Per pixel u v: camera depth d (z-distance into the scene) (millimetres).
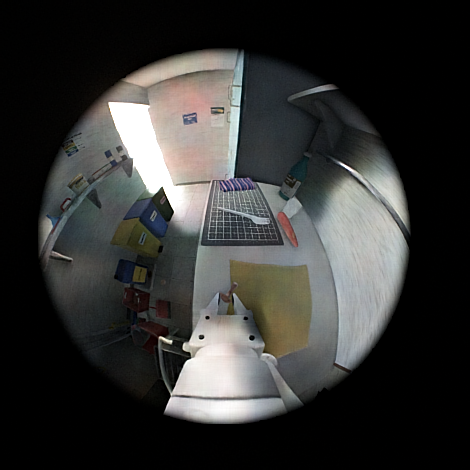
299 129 161
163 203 1185
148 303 751
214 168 1772
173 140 1060
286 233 279
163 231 1263
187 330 663
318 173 235
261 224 304
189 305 831
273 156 330
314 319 128
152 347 343
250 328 64
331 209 214
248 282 209
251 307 176
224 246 262
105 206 463
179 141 1109
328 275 195
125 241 562
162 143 1049
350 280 111
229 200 368
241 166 411
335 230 204
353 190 97
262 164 385
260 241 269
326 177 200
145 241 855
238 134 257
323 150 155
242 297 190
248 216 307
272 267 227
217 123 876
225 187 395
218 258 243
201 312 99
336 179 155
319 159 198
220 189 398
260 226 299
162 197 1129
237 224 301
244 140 280
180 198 1810
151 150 2156
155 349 267
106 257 496
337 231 194
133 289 738
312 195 310
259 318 159
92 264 308
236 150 332
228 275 220
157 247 1109
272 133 224
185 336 617
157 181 2511
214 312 102
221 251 254
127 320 477
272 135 233
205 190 1954
